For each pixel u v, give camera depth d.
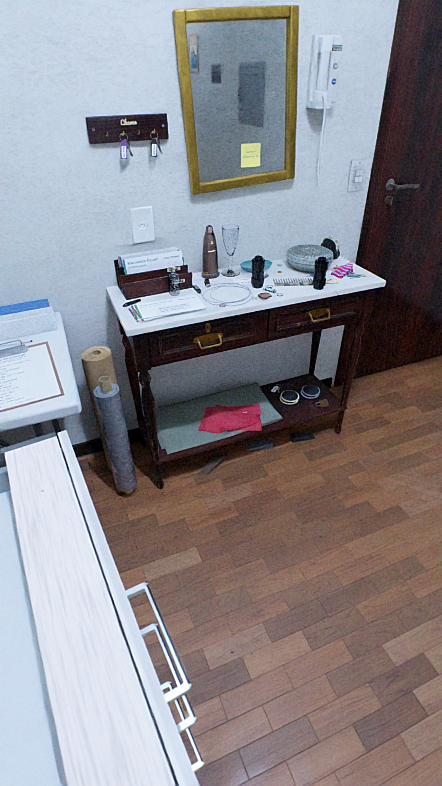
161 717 0.478
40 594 0.593
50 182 1.345
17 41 1.122
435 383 2.432
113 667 0.518
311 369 2.188
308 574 1.512
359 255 1.961
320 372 2.322
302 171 1.644
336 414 2.222
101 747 0.452
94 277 1.571
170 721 0.475
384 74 1.547
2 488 0.834
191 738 0.834
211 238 1.561
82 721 0.472
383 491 1.808
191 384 2.029
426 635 1.334
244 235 1.704
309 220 1.776
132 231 1.522
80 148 1.324
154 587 1.479
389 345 2.418
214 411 1.931
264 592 1.461
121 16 1.176
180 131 1.405
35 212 1.377
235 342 1.531
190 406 1.954
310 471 1.906
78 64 1.202
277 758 1.091
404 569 1.519
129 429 2.039
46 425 1.850
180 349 1.454
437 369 2.547
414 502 1.759
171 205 1.531
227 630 1.360
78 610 0.575
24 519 0.696
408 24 1.464
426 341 2.527
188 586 1.482
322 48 1.374
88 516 0.705
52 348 1.348
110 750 0.450
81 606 0.580
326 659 1.285
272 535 1.644
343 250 1.927
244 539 1.631
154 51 1.253
